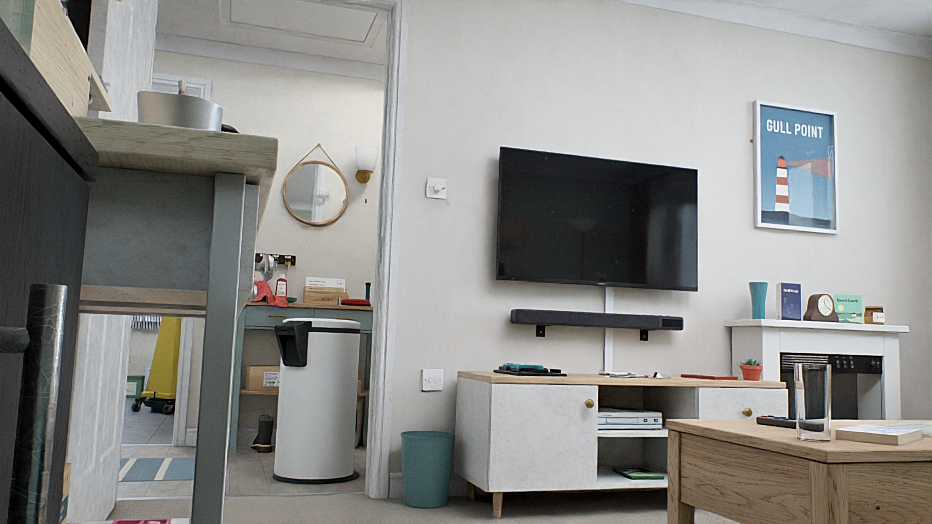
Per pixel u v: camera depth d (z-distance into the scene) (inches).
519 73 130.23
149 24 105.00
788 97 147.24
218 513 24.48
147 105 34.14
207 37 168.59
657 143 137.26
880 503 52.58
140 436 175.23
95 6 73.69
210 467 24.54
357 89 182.08
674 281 132.15
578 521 104.77
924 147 156.64
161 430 187.28
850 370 134.87
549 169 126.92
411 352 119.84
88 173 20.23
